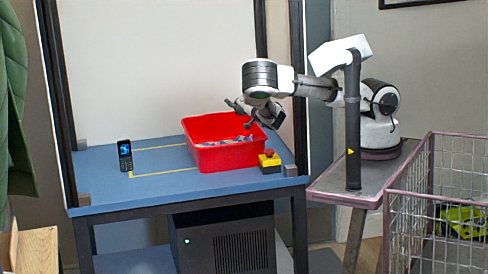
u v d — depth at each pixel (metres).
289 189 2.761
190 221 2.888
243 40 3.155
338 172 2.363
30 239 2.199
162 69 3.123
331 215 3.688
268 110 2.464
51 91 2.455
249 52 3.177
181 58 3.125
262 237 2.923
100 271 3.136
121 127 3.168
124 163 2.864
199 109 3.213
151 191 2.695
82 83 3.074
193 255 2.886
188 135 2.895
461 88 3.625
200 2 3.066
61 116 2.488
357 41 2.128
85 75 3.066
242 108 2.710
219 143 2.909
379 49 3.461
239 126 3.150
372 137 2.410
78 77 3.062
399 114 3.593
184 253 2.875
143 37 3.064
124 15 3.020
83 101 3.099
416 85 3.564
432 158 2.578
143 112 3.166
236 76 3.199
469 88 3.635
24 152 2.069
